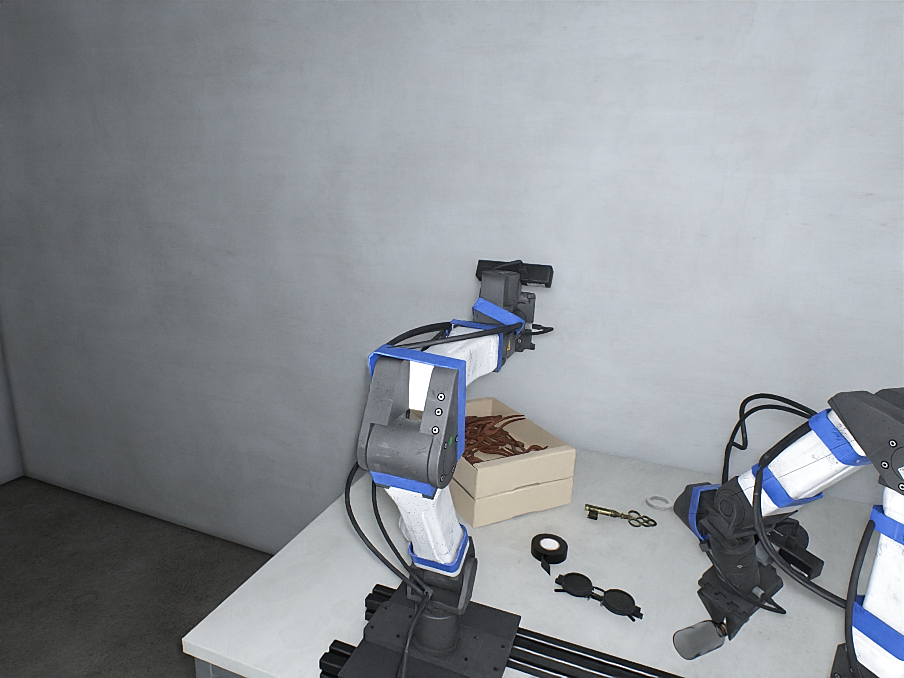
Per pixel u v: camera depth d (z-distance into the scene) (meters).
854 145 1.186
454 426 0.555
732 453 1.420
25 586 1.893
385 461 0.543
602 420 1.525
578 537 1.092
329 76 1.589
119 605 1.827
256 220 1.794
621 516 1.159
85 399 2.312
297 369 1.870
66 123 2.000
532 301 0.899
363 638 0.757
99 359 2.223
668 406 1.452
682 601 0.926
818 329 1.288
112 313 2.136
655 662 0.798
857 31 1.142
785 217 1.261
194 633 0.811
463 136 1.487
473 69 1.438
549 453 1.149
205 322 1.973
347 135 1.610
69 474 2.470
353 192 1.644
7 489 2.483
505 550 1.040
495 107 1.440
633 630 0.857
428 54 1.472
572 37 1.337
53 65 1.960
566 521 1.146
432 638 0.717
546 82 1.381
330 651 0.749
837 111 1.184
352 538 1.055
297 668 0.759
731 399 1.391
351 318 1.746
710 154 1.287
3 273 2.321
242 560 2.079
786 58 1.195
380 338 1.724
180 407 2.117
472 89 1.451
